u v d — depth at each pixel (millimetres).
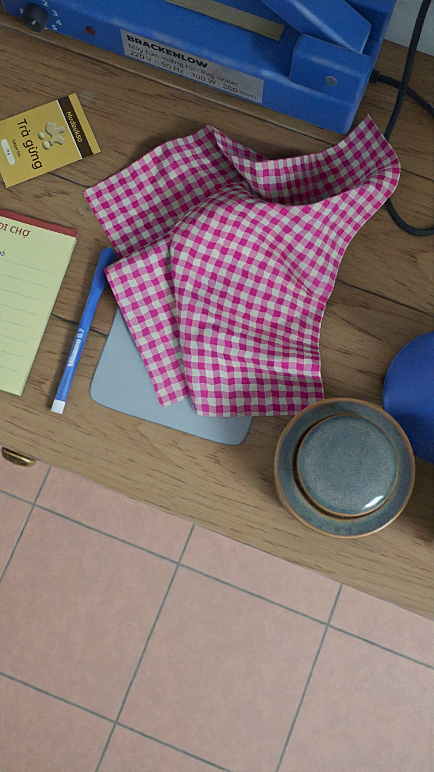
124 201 645
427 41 668
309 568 584
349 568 584
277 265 619
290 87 613
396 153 656
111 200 645
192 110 664
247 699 1352
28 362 609
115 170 652
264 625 1378
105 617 1380
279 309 617
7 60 673
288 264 608
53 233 632
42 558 1402
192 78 654
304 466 529
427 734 1341
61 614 1381
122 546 1406
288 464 546
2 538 1409
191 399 604
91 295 618
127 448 602
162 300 614
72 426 606
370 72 617
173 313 617
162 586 1392
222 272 613
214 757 1332
